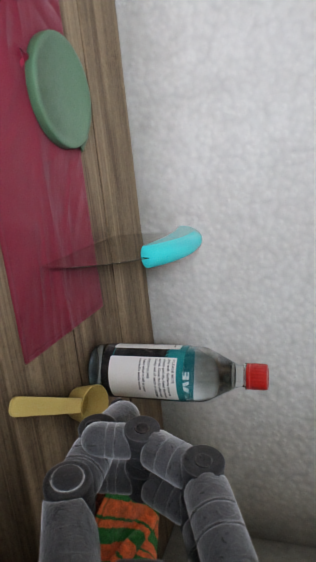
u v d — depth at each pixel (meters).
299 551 0.920
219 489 0.221
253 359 0.856
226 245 0.811
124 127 0.771
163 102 0.776
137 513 0.644
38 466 0.516
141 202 0.838
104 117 0.696
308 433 0.863
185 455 0.241
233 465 0.934
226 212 0.795
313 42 0.684
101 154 0.684
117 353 0.623
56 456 0.552
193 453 0.242
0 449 0.496
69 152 0.593
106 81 0.705
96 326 0.660
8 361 0.468
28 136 0.507
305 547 0.928
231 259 0.815
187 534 0.239
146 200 0.834
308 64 0.694
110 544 0.608
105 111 0.700
